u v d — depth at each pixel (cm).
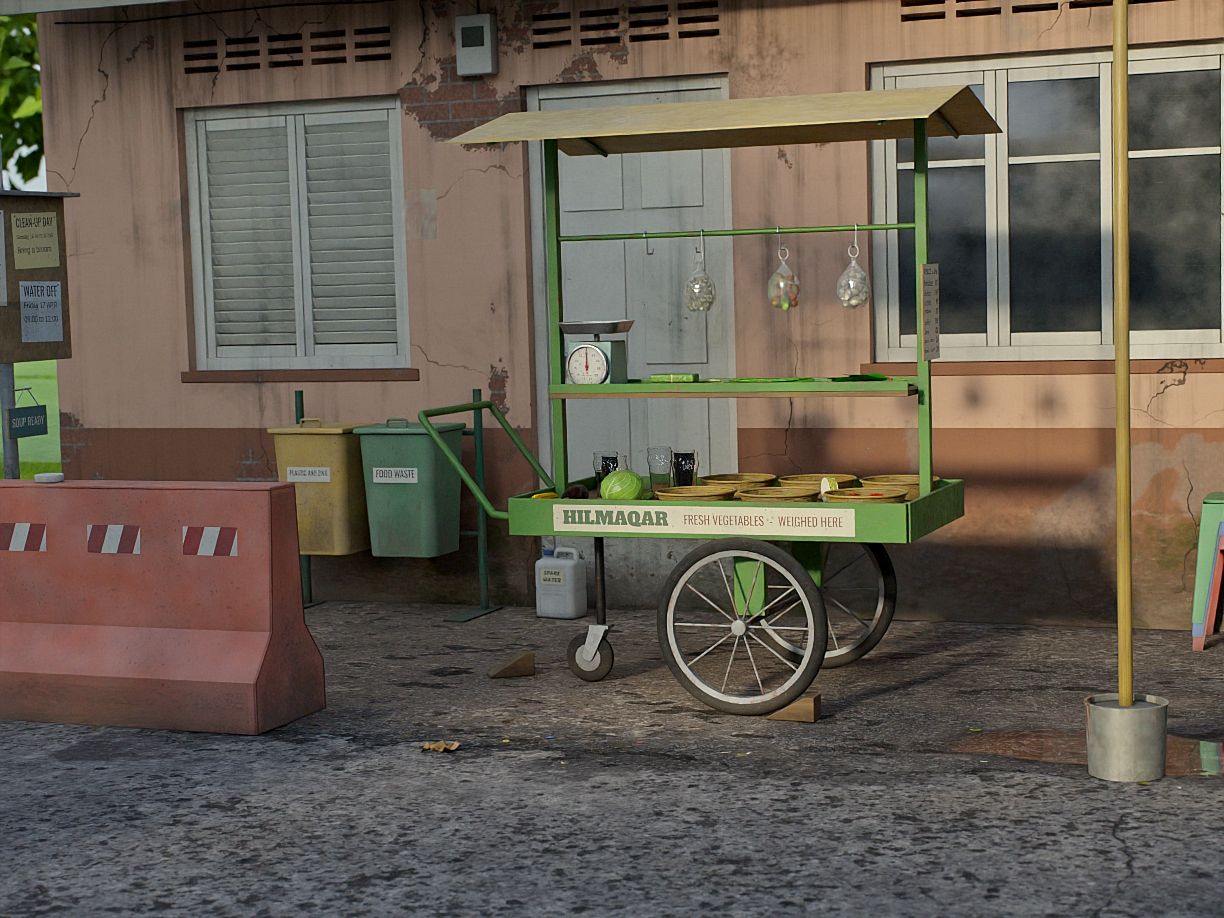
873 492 703.6
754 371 856.6
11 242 781.3
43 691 695.8
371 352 929.2
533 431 897.9
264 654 670.3
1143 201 801.9
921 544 836.9
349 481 885.0
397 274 920.9
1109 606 811.7
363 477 895.8
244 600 677.5
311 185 933.8
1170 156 796.8
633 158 875.9
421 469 866.1
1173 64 792.0
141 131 954.2
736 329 857.8
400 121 912.2
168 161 950.4
